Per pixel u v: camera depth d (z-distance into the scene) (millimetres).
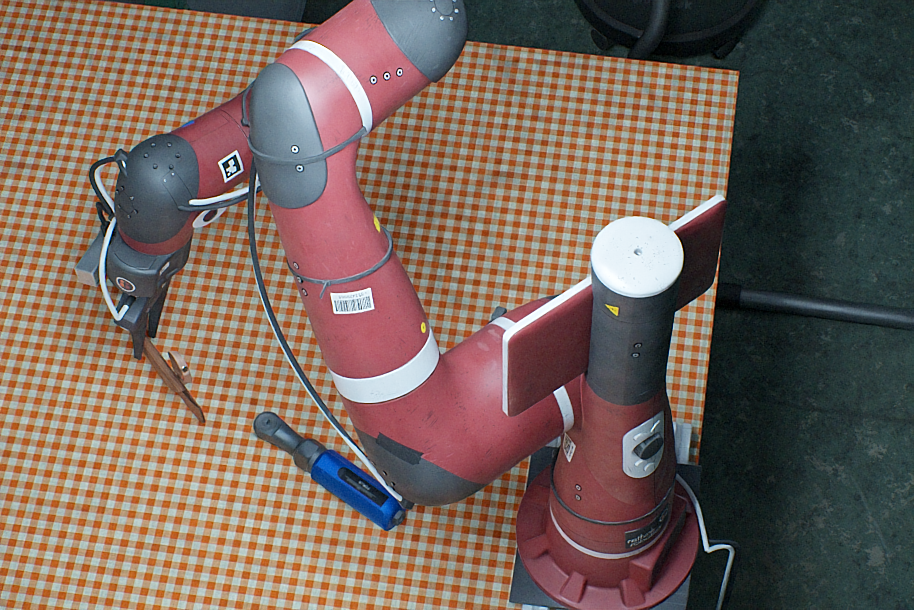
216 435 2399
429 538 2326
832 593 3066
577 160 2593
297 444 2354
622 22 3500
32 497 2362
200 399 2425
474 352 1976
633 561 2192
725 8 3466
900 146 3487
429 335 1897
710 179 2574
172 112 2645
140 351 2369
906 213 3416
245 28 2714
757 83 3562
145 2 3094
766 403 3235
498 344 1977
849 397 3238
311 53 1739
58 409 2421
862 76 3566
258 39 2704
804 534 3117
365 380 1872
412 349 1870
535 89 2653
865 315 3279
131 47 2701
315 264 1799
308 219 1769
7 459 2388
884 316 3276
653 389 1919
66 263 2527
